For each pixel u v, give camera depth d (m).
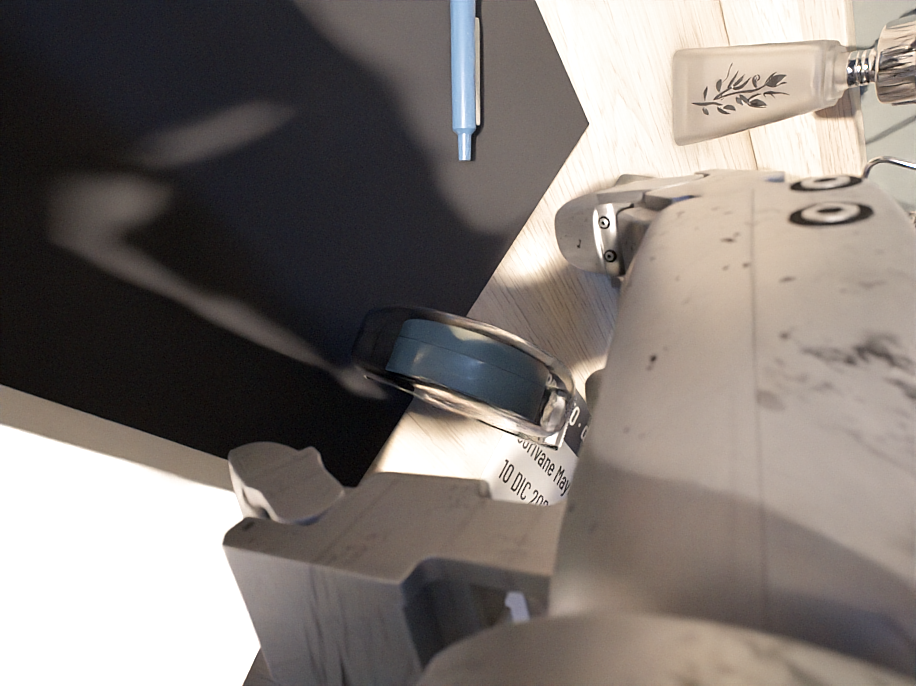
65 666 0.123
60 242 0.155
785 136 0.455
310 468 0.106
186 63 0.171
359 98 0.213
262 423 0.201
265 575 0.085
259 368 0.198
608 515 0.052
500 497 0.302
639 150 0.359
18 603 0.116
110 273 0.164
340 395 0.222
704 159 0.421
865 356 0.051
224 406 0.191
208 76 0.176
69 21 0.151
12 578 0.115
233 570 0.089
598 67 0.320
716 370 0.056
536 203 0.289
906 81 0.305
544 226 0.303
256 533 0.089
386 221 0.227
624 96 0.340
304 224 0.203
